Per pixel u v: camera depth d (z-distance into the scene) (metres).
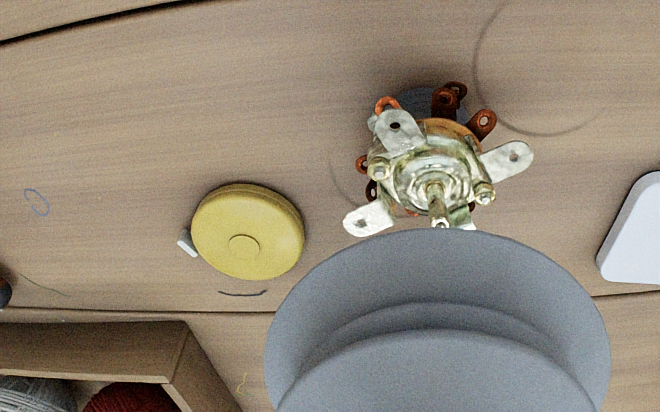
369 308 0.052
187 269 0.248
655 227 0.194
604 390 0.054
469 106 0.179
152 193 0.218
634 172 0.189
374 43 0.167
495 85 0.173
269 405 0.330
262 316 0.267
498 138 0.186
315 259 0.235
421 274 0.051
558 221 0.209
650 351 0.266
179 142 0.200
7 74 0.184
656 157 0.183
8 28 0.171
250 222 0.205
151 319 0.279
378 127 0.140
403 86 0.176
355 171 0.202
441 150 0.149
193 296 0.261
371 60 0.171
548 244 0.218
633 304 0.240
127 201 0.222
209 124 0.193
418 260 0.051
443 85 0.163
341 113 0.186
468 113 0.181
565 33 0.157
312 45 0.170
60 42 0.174
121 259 0.248
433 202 0.146
